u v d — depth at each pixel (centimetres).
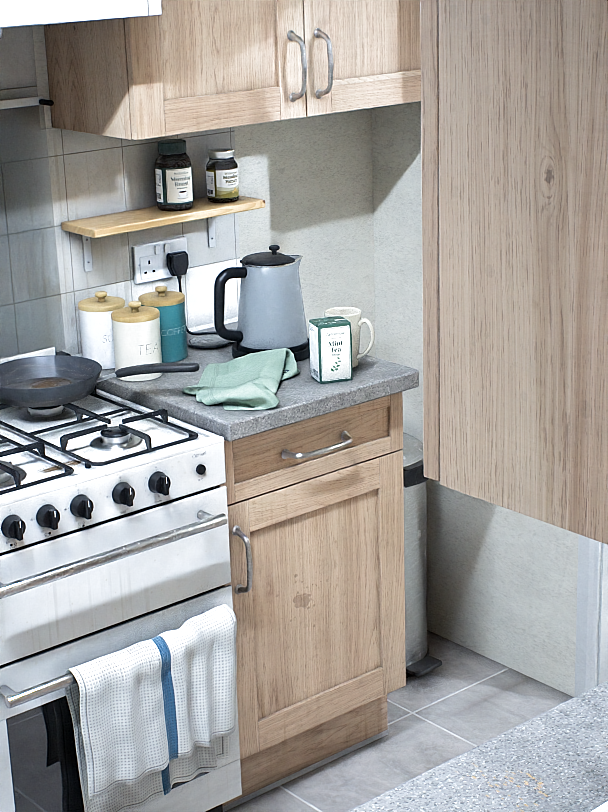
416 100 351.8
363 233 393.9
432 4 109.0
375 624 343.7
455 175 110.7
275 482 314.1
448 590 404.4
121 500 283.4
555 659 379.2
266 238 373.8
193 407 307.7
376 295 400.6
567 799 169.5
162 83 306.7
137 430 292.9
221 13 313.1
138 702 289.3
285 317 333.7
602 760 176.9
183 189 341.3
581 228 102.8
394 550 341.3
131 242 347.9
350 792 339.5
